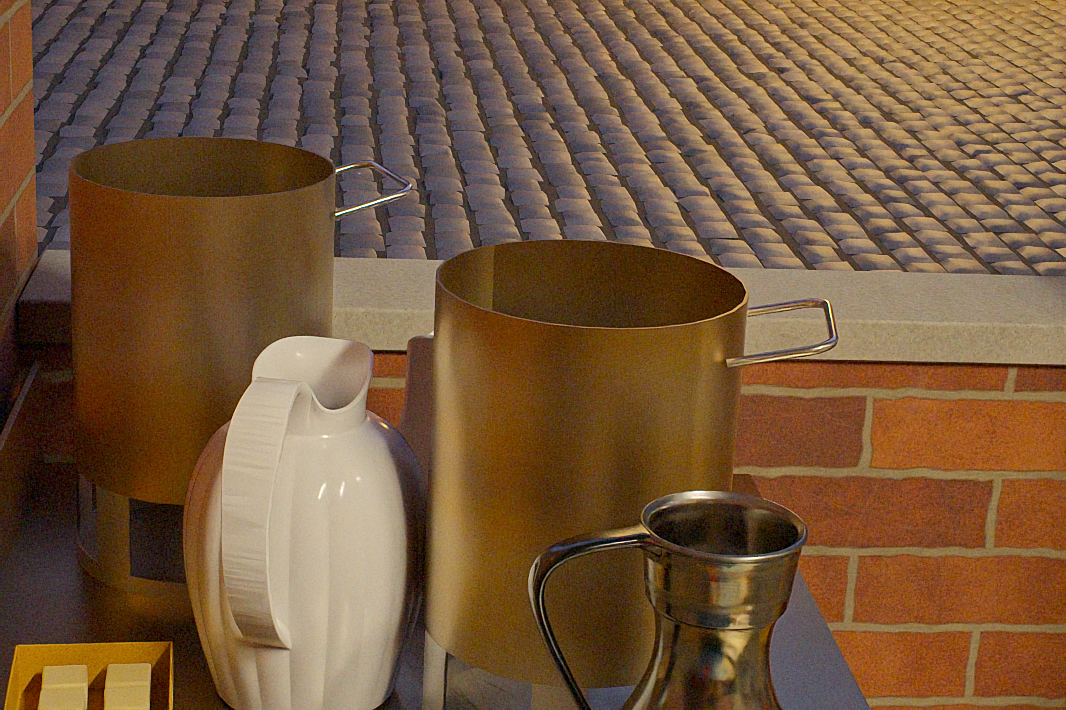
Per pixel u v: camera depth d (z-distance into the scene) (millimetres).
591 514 1149
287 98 7534
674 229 5942
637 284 1293
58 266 1765
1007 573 1844
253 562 1164
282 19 9316
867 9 10581
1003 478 1813
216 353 1380
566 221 6026
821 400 1772
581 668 1180
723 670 1067
